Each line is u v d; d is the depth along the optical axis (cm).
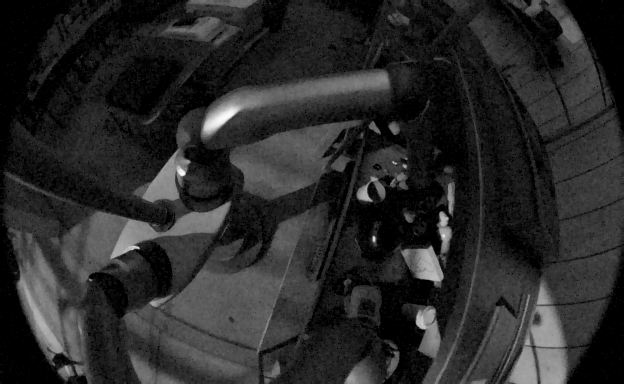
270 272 121.6
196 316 99.9
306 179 143.1
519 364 19.1
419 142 33.5
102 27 83.9
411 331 62.6
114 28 112.5
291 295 103.7
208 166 35.6
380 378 17.8
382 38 81.6
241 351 101.8
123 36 117.2
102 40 86.6
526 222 16.6
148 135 115.5
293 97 26.1
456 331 14.4
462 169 89.8
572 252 19.4
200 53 83.5
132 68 75.1
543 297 25.5
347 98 25.6
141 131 114.0
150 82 77.6
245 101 26.1
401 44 86.1
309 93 25.8
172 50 80.4
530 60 40.0
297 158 144.9
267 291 118.0
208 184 37.9
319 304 59.2
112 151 102.3
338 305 60.7
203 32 92.0
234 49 125.7
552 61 24.2
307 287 107.2
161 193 43.2
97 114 99.1
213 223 46.0
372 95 25.0
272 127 29.1
